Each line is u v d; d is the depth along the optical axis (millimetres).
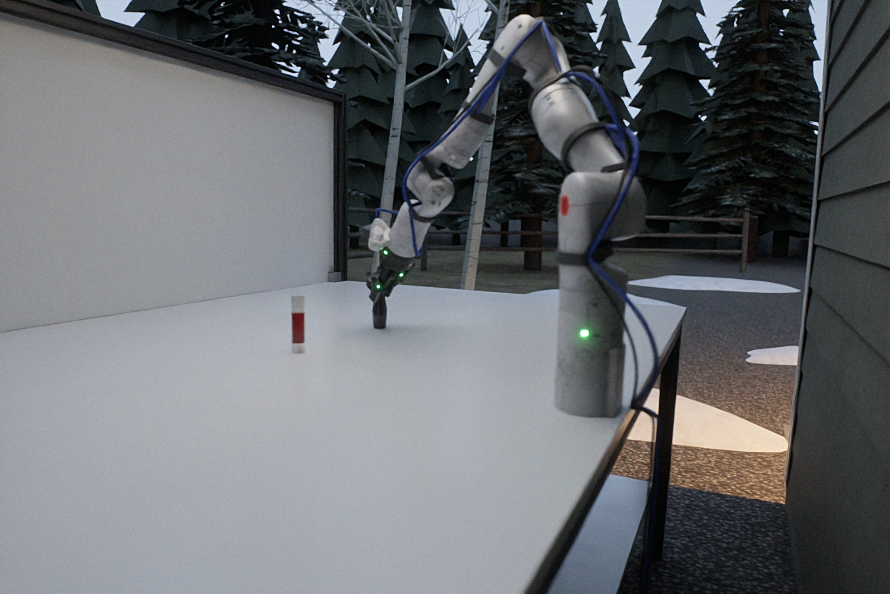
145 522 524
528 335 1396
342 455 686
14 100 1283
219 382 963
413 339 1327
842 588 1173
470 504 576
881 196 1165
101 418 782
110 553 473
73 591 423
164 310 1632
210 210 1815
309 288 2161
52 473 613
